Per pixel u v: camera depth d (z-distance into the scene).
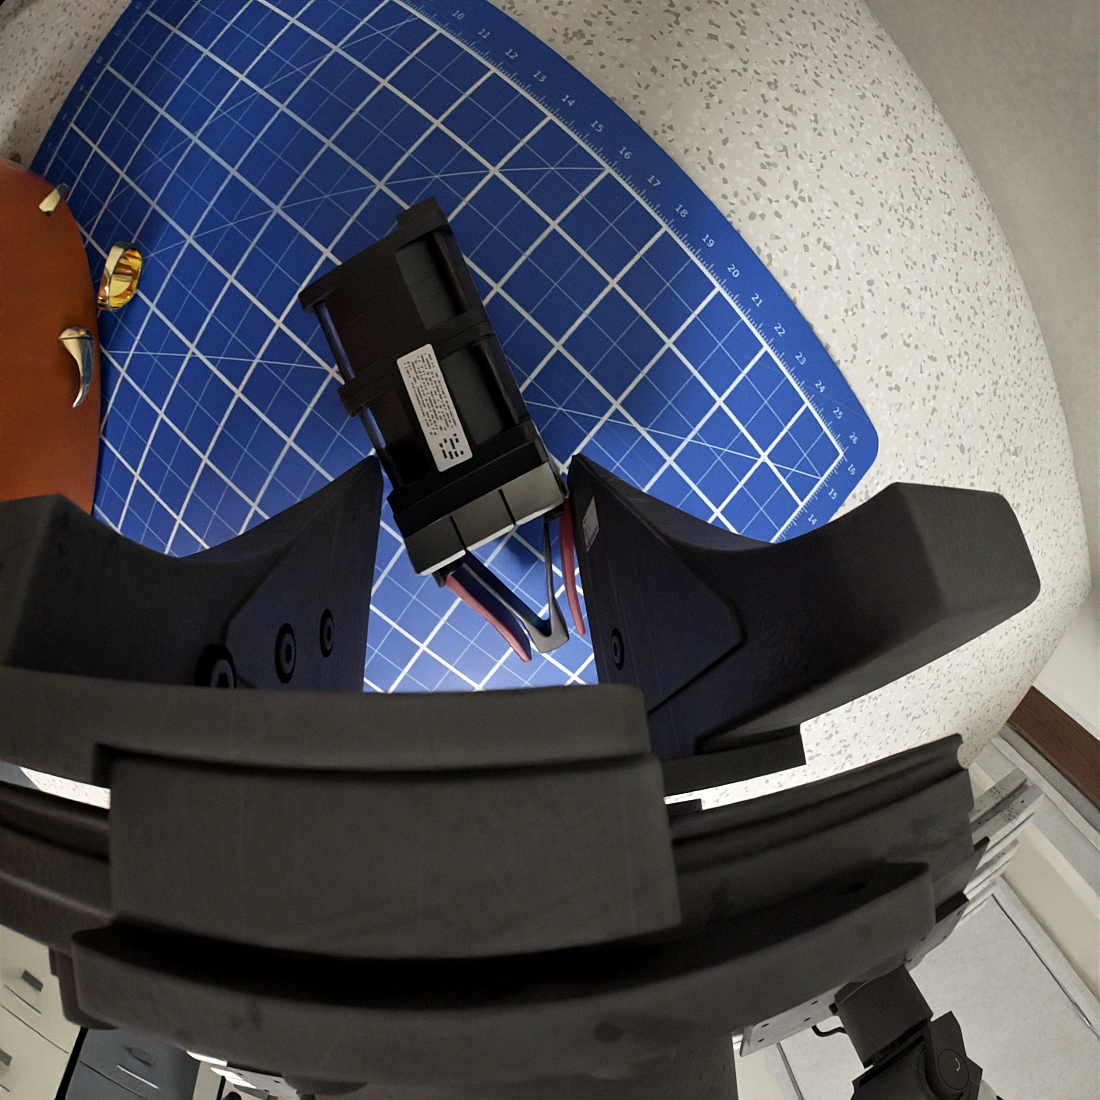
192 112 0.093
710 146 0.137
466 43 0.109
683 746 0.079
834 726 0.231
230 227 0.114
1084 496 0.238
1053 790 0.896
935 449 0.191
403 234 0.097
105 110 0.078
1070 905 0.807
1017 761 1.040
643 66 0.124
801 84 0.131
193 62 0.085
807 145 0.141
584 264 0.143
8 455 0.069
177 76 0.085
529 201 0.133
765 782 0.234
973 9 0.087
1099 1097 0.357
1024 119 0.111
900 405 0.181
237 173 0.108
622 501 0.100
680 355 0.157
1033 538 0.226
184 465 0.135
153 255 0.108
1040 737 0.995
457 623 0.173
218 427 0.134
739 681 0.061
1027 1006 0.719
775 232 0.151
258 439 0.139
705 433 0.167
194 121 0.095
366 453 0.149
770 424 0.170
